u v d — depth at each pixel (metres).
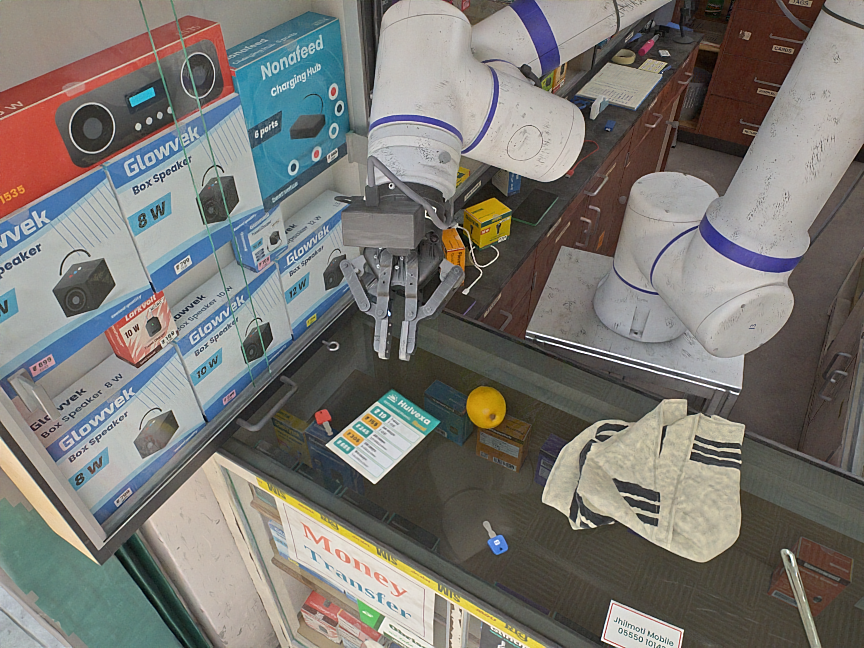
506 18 0.811
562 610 0.825
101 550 0.834
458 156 0.678
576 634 0.804
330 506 0.929
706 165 3.376
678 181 1.189
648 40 2.539
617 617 0.814
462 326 1.192
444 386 1.089
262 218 0.928
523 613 0.822
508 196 1.794
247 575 1.404
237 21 0.832
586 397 1.073
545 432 1.022
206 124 0.771
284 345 1.086
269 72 0.831
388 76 0.662
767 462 0.983
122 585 1.058
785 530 0.903
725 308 1.005
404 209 0.570
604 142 2.009
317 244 1.062
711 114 3.331
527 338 1.327
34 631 1.710
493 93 0.690
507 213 1.595
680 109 2.857
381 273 0.658
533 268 1.736
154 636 1.189
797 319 2.550
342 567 1.062
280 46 0.835
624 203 2.436
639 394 1.077
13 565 0.849
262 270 0.968
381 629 1.165
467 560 0.872
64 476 0.741
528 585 0.847
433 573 0.859
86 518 0.795
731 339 1.053
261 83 0.826
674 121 2.848
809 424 2.038
